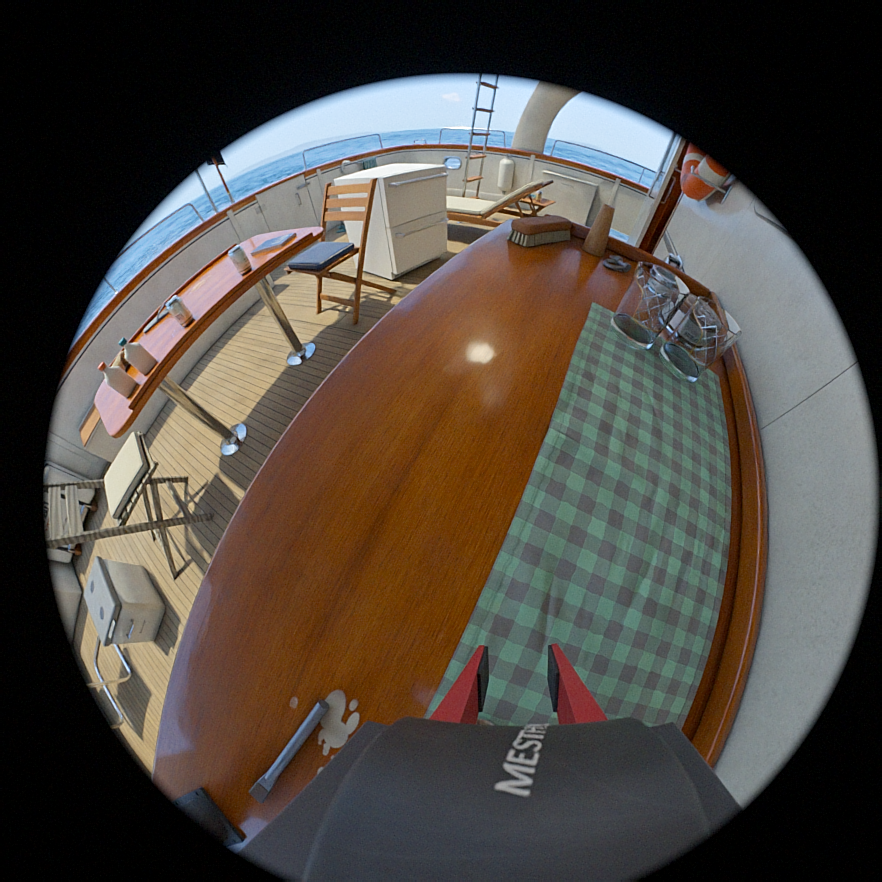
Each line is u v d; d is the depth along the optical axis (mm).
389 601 202
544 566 213
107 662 718
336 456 241
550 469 241
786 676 106
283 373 1413
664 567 213
